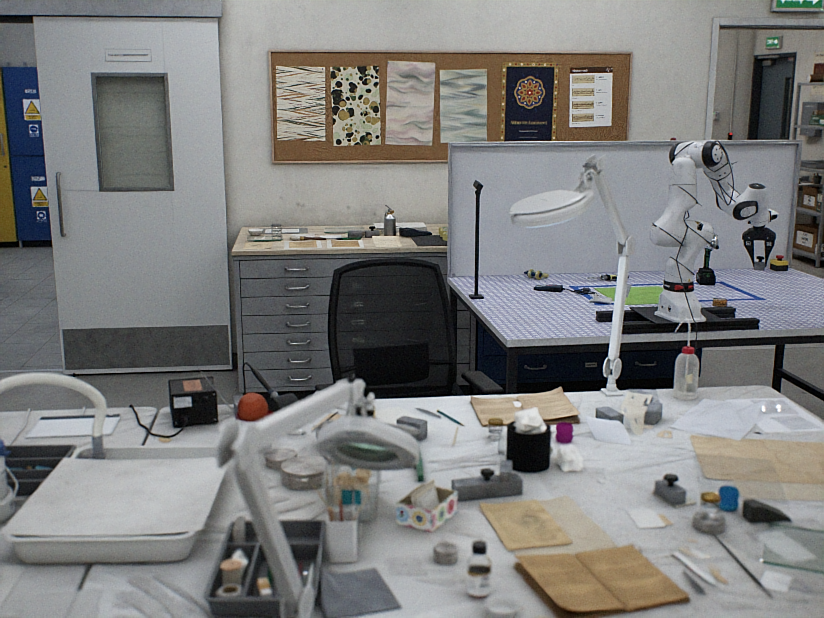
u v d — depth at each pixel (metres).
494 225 4.952
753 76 11.784
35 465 2.482
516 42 5.848
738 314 4.145
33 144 10.468
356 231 5.443
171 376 5.914
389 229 5.495
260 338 5.150
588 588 1.888
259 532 1.521
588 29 5.881
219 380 5.833
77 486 2.249
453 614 1.822
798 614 1.824
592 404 3.042
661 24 5.926
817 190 10.080
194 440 2.725
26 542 1.985
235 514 2.250
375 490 2.386
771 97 11.583
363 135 5.854
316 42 5.712
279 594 1.815
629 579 1.936
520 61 5.865
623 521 2.216
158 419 2.897
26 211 10.617
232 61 5.680
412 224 5.782
